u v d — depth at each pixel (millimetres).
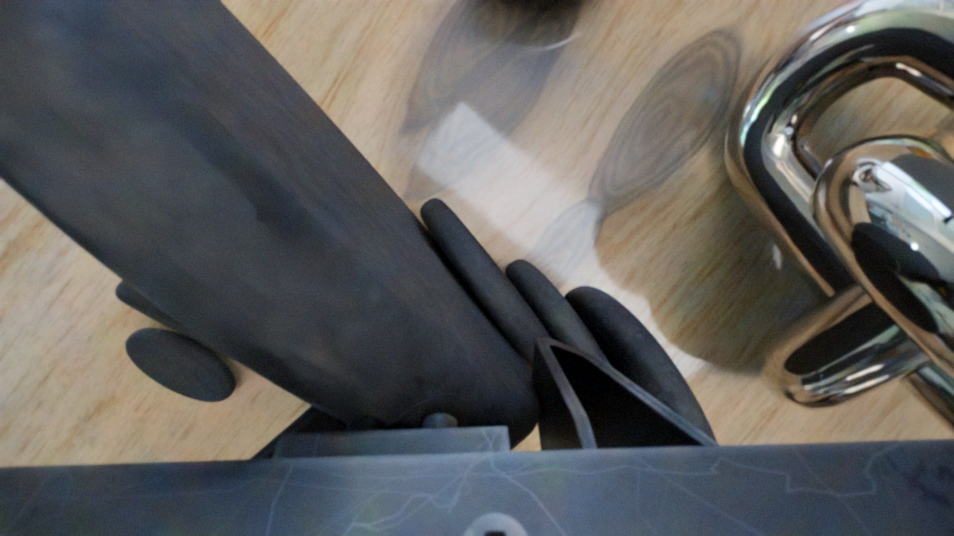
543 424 98
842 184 154
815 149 272
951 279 125
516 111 266
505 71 264
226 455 276
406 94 264
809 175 227
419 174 267
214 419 275
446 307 78
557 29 263
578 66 265
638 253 274
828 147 273
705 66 267
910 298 133
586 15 263
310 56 261
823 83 216
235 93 54
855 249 146
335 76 262
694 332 279
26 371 269
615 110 267
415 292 61
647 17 264
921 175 138
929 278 129
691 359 280
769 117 232
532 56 264
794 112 226
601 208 272
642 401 84
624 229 273
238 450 276
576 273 274
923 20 183
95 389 271
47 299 267
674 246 274
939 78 185
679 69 267
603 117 268
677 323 278
